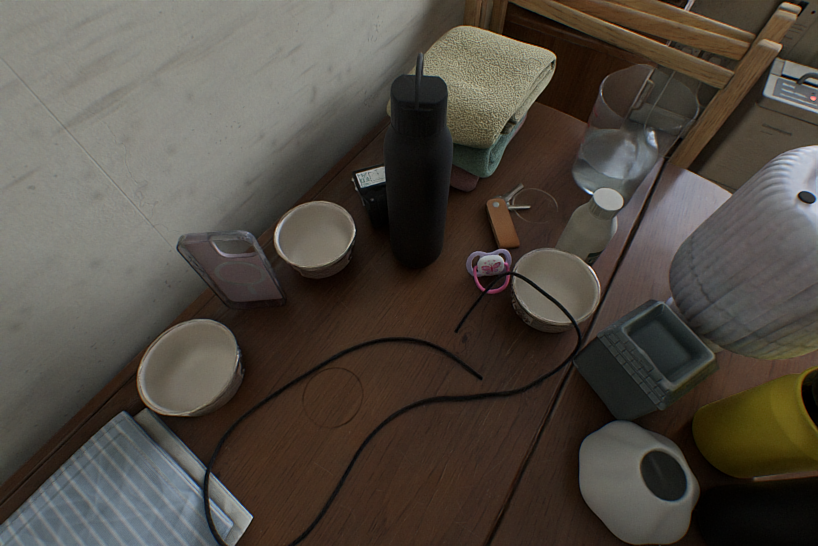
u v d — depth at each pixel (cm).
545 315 51.7
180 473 41.5
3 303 37.4
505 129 55.2
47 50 31.5
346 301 53.3
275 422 45.5
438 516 40.8
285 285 54.5
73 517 39.5
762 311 35.7
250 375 48.3
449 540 39.8
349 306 52.9
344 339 50.6
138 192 43.2
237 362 43.4
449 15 80.7
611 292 53.9
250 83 48.6
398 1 65.0
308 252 56.8
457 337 50.7
